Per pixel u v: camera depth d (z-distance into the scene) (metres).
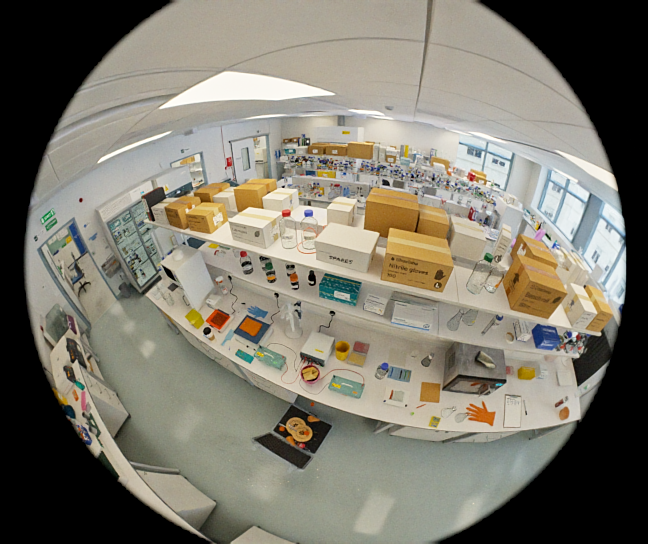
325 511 0.939
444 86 0.567
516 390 1.041
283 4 0.141
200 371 2.166
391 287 1.006
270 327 1.679
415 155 3.640
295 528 0.745
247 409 1.863
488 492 0.678
